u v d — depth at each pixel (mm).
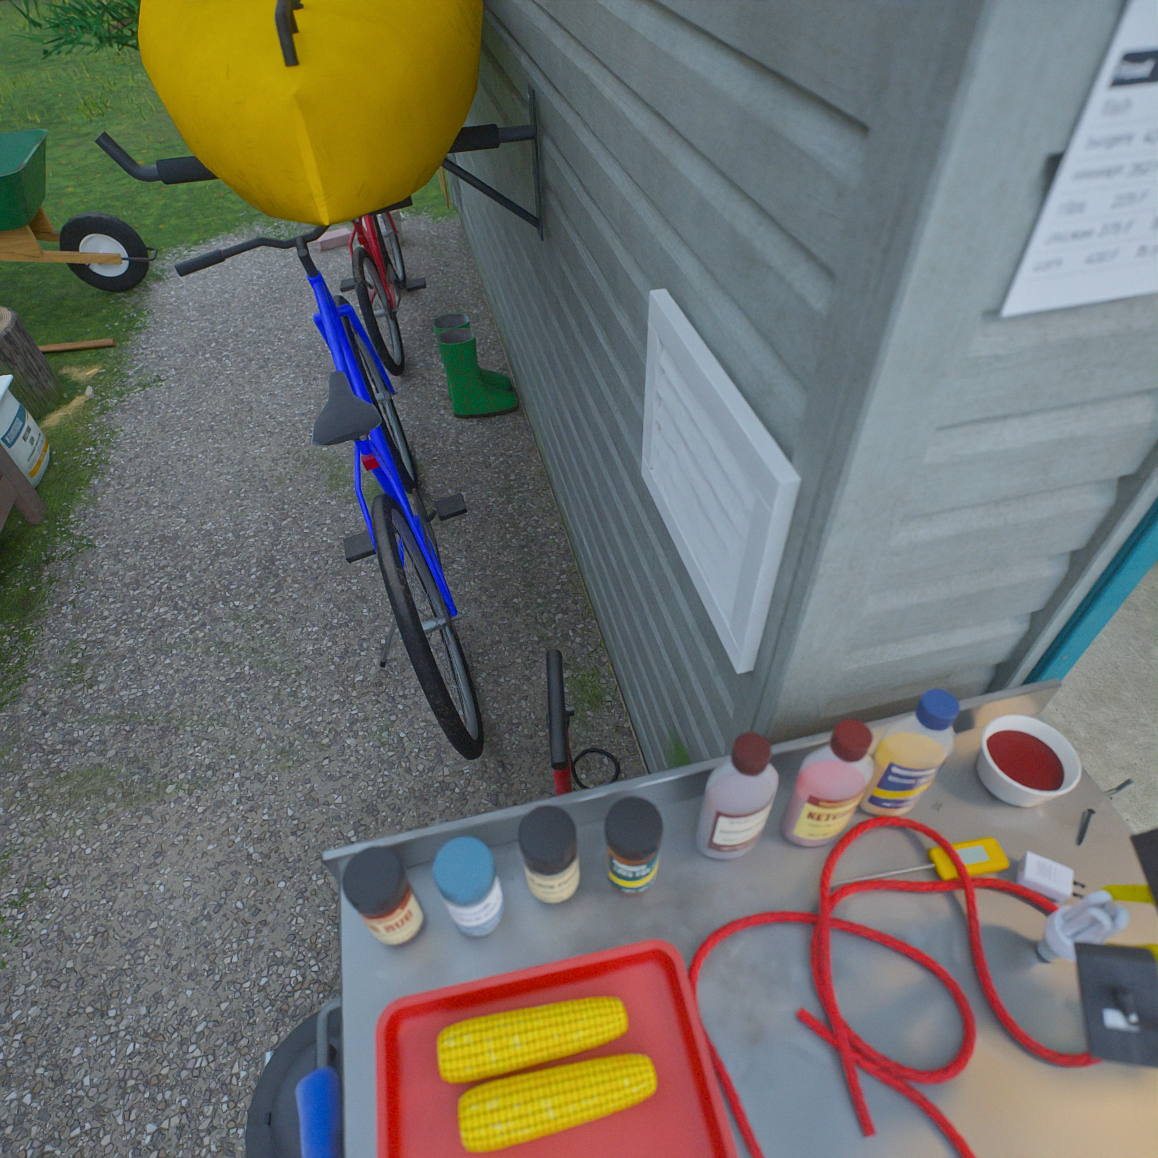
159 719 2000
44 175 3513
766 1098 645
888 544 681
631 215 1049
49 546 2486
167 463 2782
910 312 500
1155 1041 470
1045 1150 615
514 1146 625
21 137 3505
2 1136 1379
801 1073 656
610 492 1558
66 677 2107
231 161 937
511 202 1640
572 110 1292
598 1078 623
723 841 750
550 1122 606
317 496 2623
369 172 899
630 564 1531
